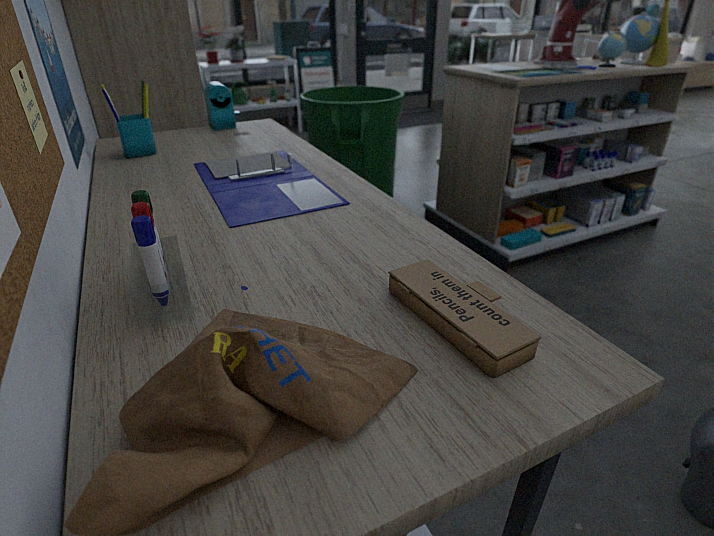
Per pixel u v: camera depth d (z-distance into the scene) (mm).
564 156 2287
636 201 2636
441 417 411
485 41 6557
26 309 392
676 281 2262
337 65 5377
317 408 379
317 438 392
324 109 2460
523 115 2319
